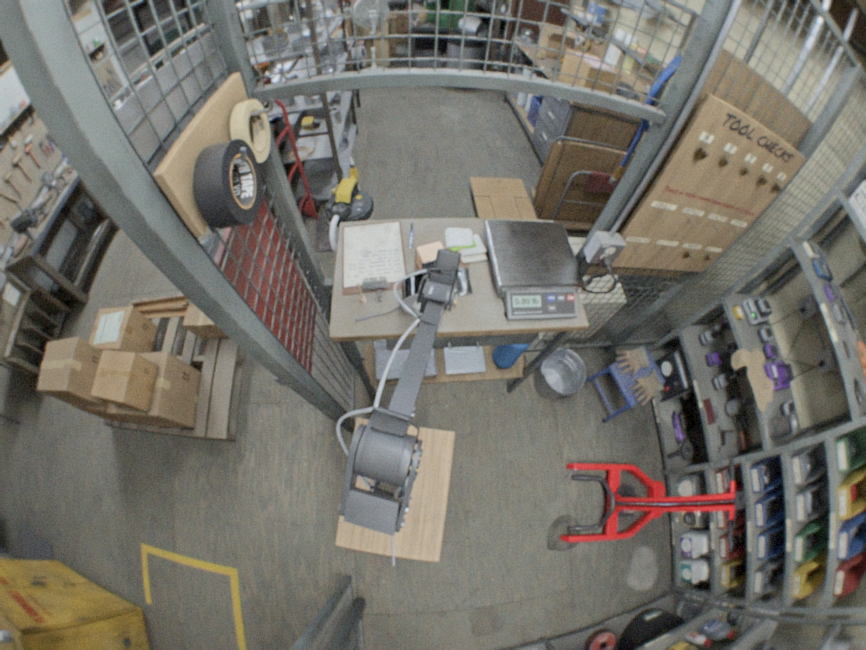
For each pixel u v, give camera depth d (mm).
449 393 1884
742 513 1084
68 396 1081
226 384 1731
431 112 3240
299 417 1795
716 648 763
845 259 599
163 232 313
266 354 654
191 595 1248
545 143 2528
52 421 1585
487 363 1632
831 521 393
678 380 1618
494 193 2417
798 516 604
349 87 521
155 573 1266
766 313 1088
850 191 461
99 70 1833
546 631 1264
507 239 1094
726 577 912
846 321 538
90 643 541
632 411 1836
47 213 1491
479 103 3397
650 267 1078
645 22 1504
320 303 1198
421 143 2935
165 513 1461
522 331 1065
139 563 1271
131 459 1579
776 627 523
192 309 1714
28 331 1572
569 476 1673
